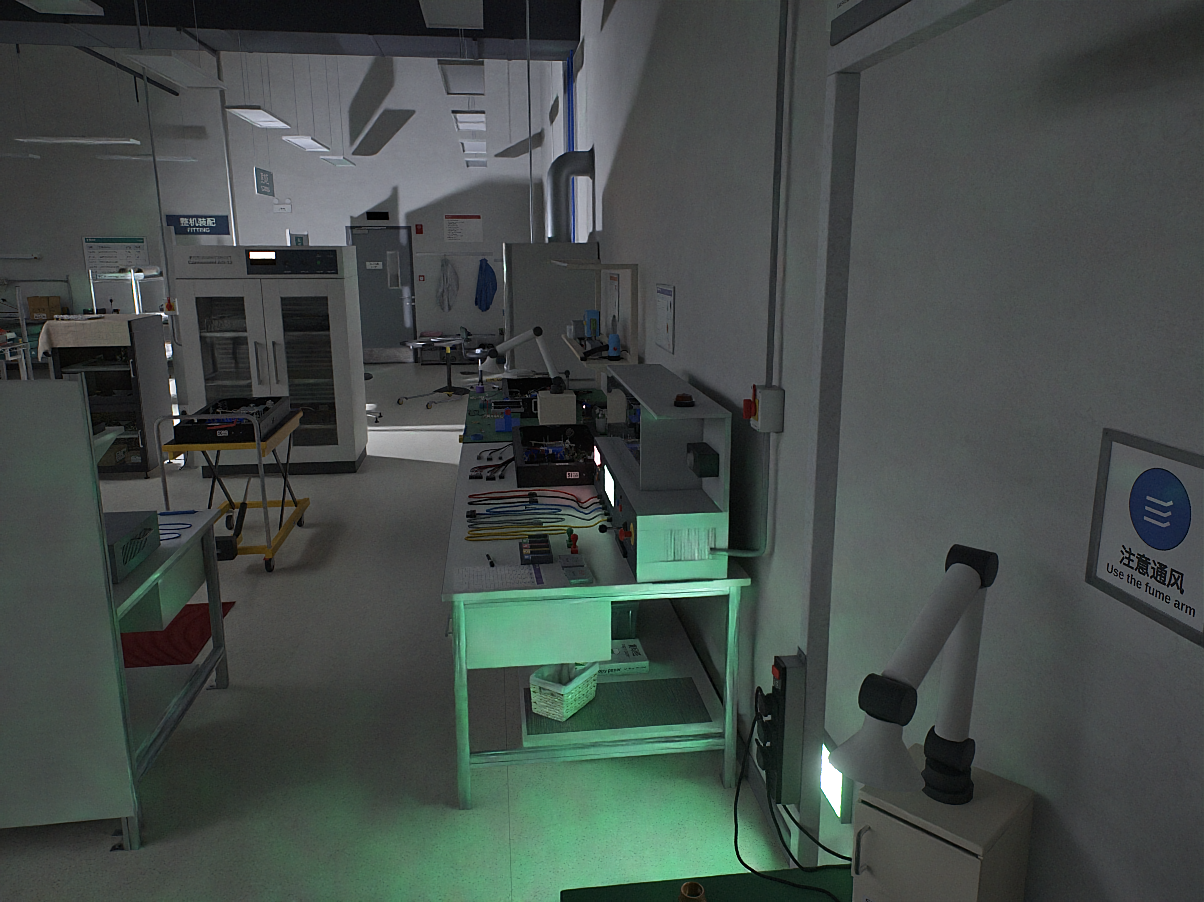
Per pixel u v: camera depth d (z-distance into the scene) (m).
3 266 13.339
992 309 1.544
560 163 7.194
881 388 1.990
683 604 4.205
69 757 2.722
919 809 1.384
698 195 3.657
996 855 1.341
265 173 10.986
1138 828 1.236
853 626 2.191
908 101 1.828
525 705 3.255
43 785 2.730
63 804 2.751
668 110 4.203
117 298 13.630
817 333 1.446
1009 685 1.530
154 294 13.683
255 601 4.758
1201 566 1.101
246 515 6.274
